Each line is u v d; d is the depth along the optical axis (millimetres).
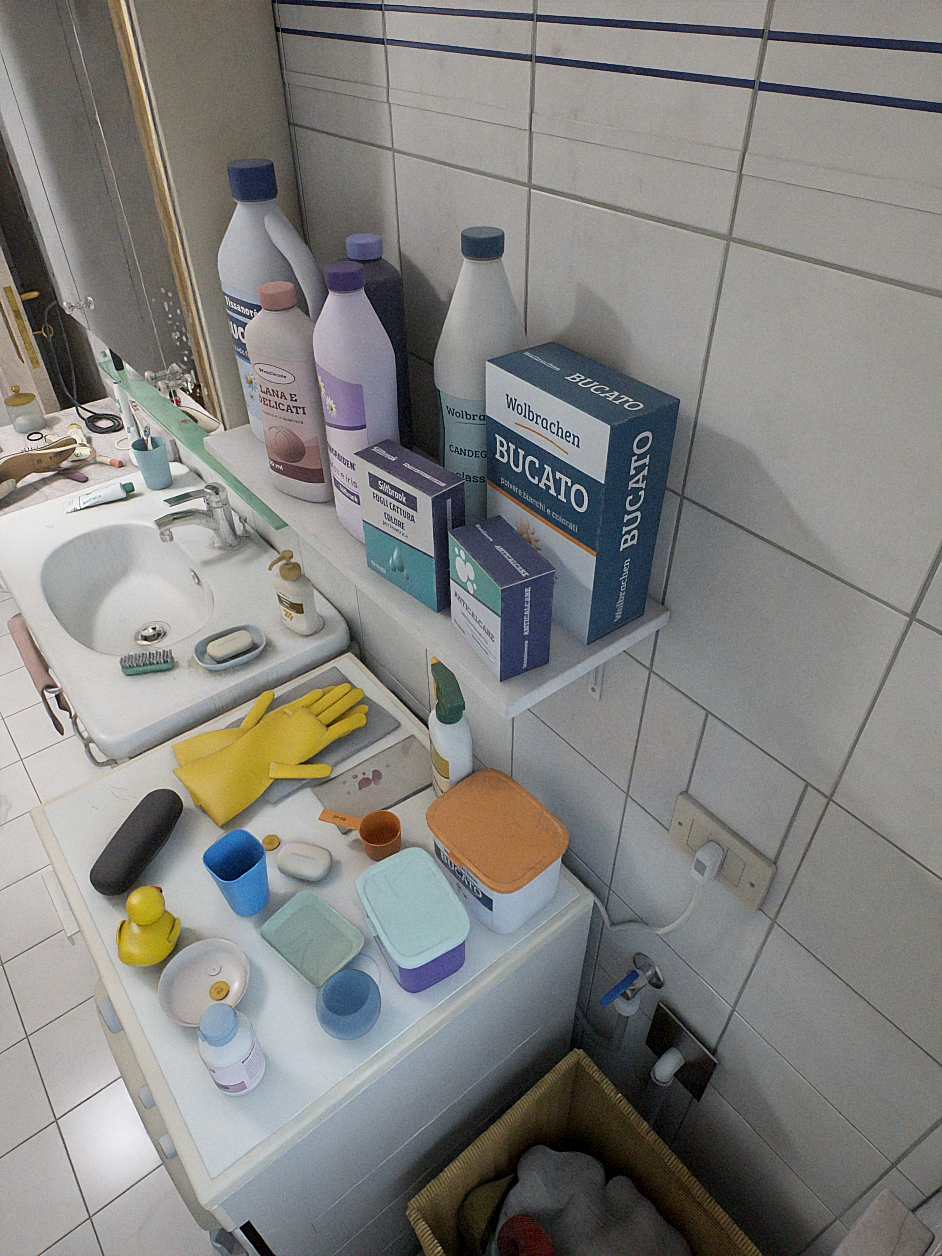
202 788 1118
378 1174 1045
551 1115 1216
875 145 444
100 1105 1604
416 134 747
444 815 971
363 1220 1110
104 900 1014
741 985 907
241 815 1111
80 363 2355
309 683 1309
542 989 1076
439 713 979
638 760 885
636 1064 1236
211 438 1004
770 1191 1058
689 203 551
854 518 551
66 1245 1429
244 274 838
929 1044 704
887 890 669
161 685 1309
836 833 689
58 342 2487
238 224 828
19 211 2175
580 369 638
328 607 1454
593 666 699
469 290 659
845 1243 634
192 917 995
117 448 1929
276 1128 816
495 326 668
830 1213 958
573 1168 1139
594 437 581
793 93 466
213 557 1582
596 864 1066
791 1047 878
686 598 717
